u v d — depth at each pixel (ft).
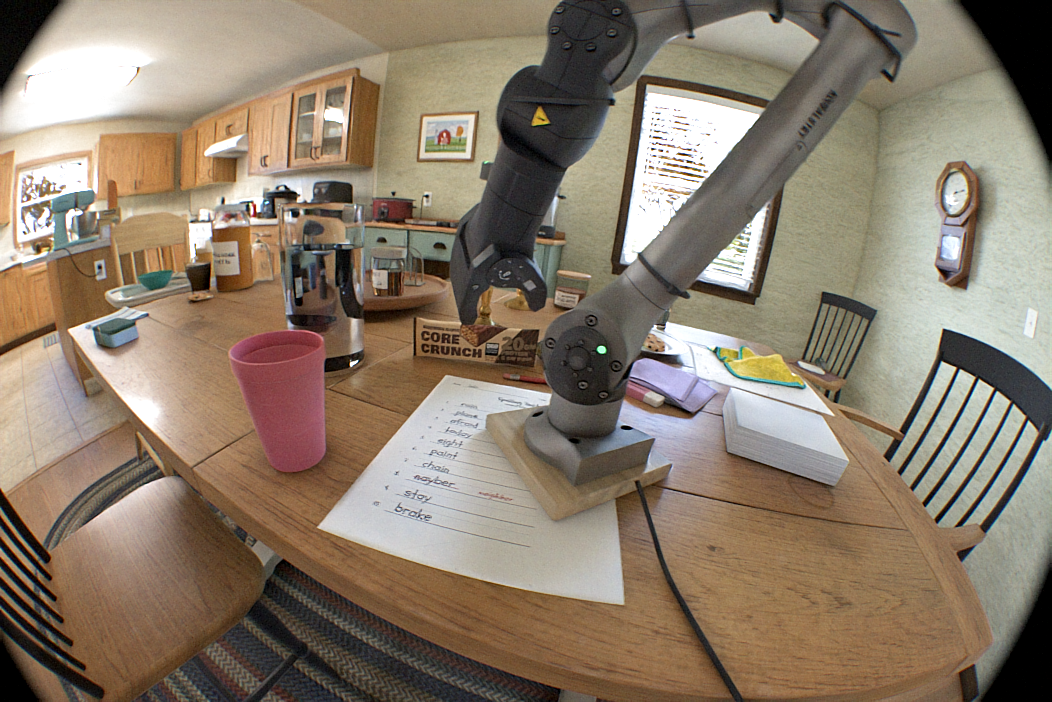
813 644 0.466
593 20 0.577
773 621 0.544
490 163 1.250
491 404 1.341
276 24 5.043
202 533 1.461
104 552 1.045
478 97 7.388
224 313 2.011
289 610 2.377
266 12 4.424
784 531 0.798
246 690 1.602
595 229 7.731
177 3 2.754
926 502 1.416
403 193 8.880
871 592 0.544
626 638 0.545
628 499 0.921
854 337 5.518
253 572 1.365
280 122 8.103
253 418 0.760
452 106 7.646
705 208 0.666
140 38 3.157
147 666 0.692
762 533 0.797
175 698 1.231
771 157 0.559
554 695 2.081
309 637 2.207
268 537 0.686
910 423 1.843
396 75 7.703
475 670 2.235
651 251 0.768
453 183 8.374
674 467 1.073
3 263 3.520
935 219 3.233
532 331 1.649
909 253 4.092
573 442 0.948
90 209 7.365
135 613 0.876
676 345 2.280
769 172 0.575
